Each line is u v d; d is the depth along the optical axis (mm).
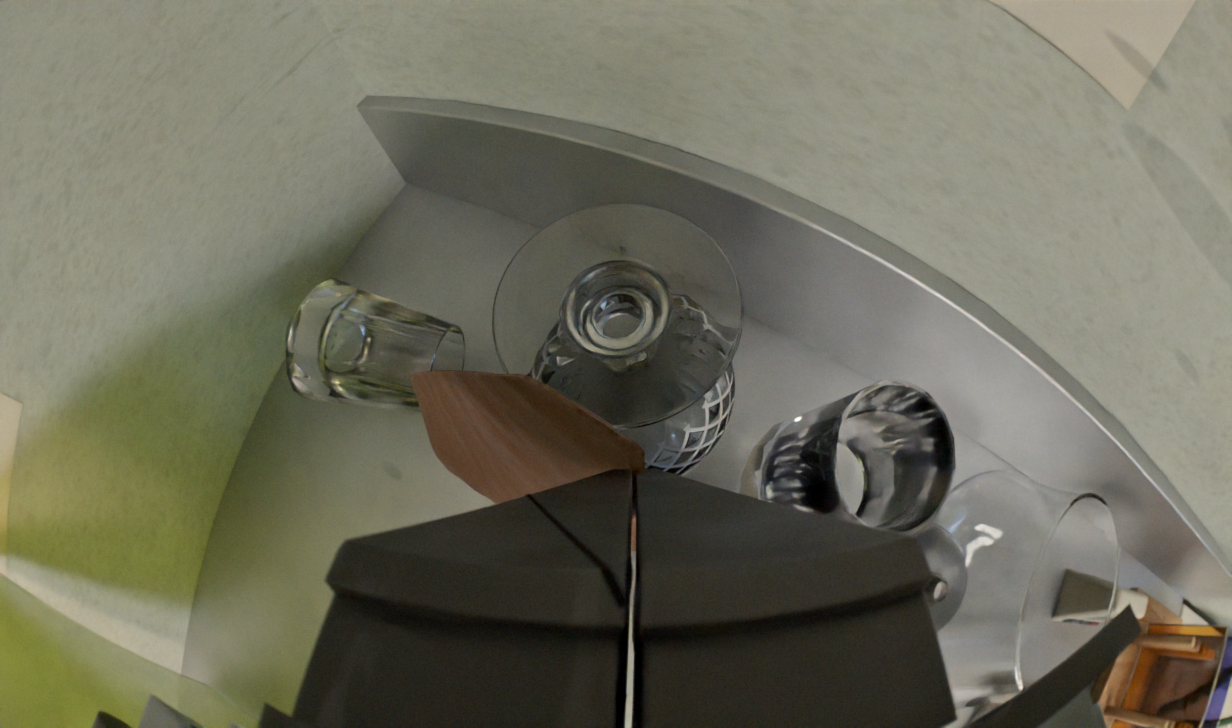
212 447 262
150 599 190
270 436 287
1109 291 78
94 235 110
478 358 281
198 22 106
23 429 72
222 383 259
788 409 243
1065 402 124
